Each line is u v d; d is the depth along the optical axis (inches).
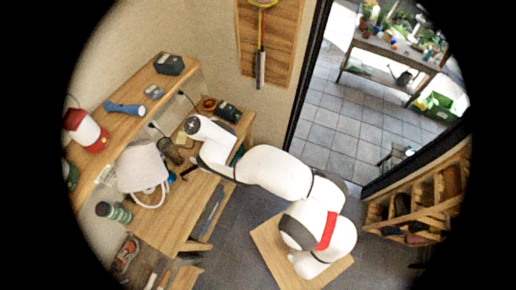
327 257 18.72
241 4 28.00
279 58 33.91
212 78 47.62
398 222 46.13
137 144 28.64
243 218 65.59
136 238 39.02
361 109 96.32
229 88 48.23
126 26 23.79
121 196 34.66
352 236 16.57
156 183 29.88
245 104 51.08
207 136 23.38
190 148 41.95
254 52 34.97
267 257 36.02
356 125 90.38
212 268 56.52
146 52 29.31
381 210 68.52
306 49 31.30
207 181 38.30
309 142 83.89
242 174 19.12
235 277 55.57
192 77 44.01
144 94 25.96
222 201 57.84
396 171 52.47
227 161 41.08
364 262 58.66
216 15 32.24
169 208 34.96
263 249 36.80
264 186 17.48
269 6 26.65
